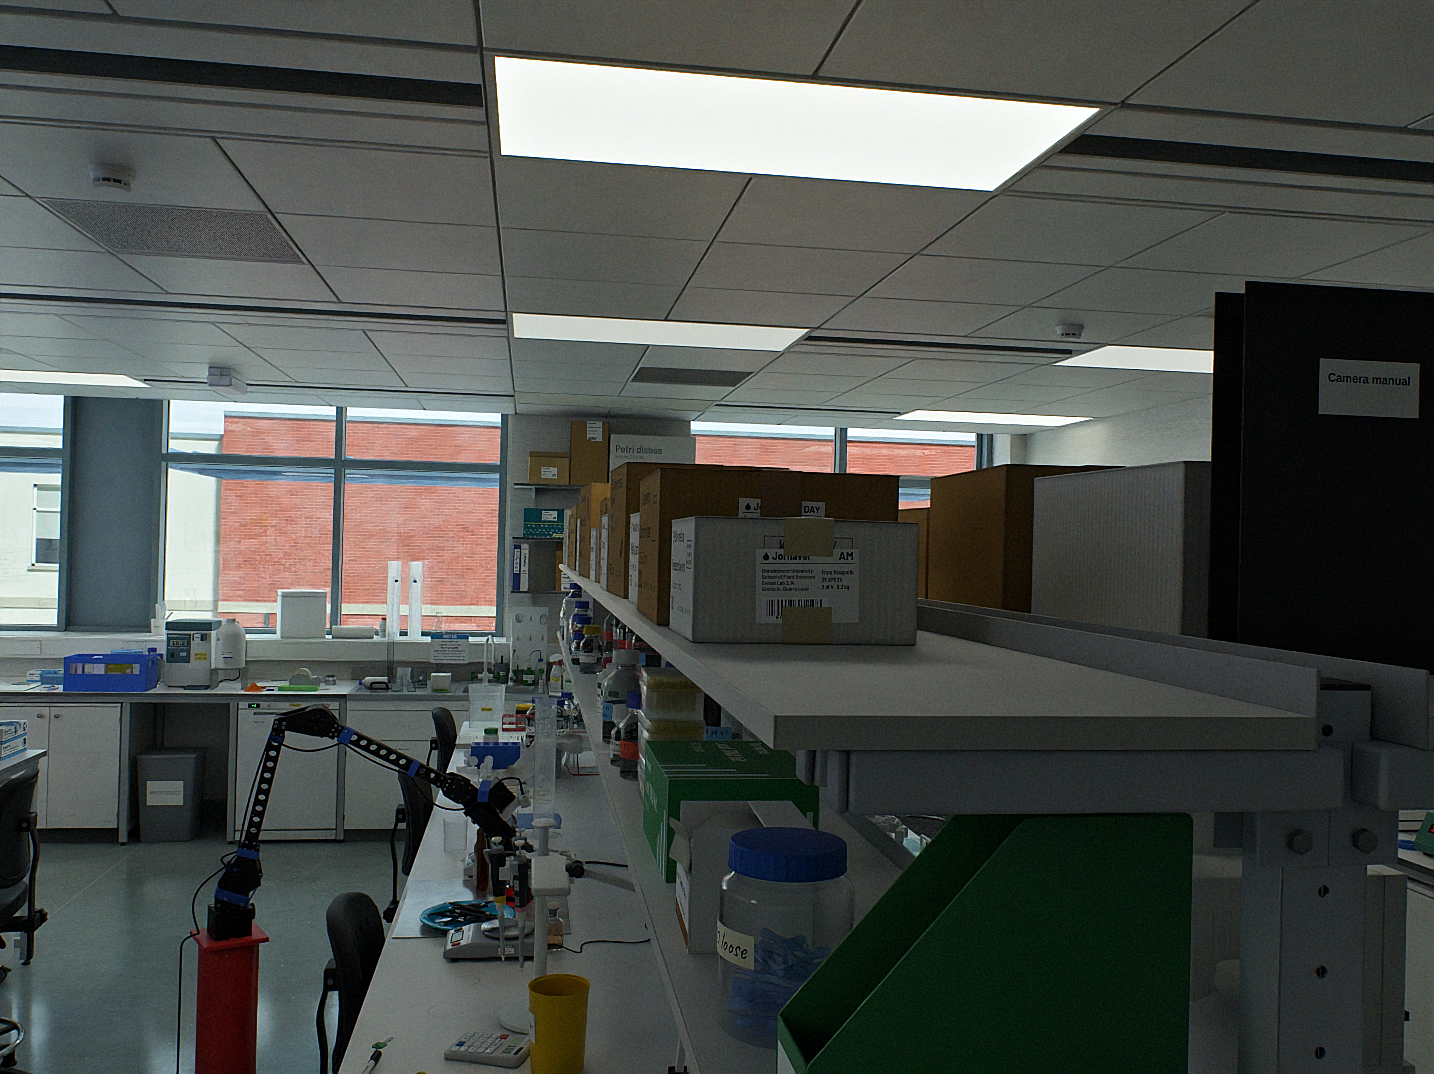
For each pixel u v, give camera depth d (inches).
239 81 90.87
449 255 142.06
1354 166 105.13
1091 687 32.35
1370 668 29.57
